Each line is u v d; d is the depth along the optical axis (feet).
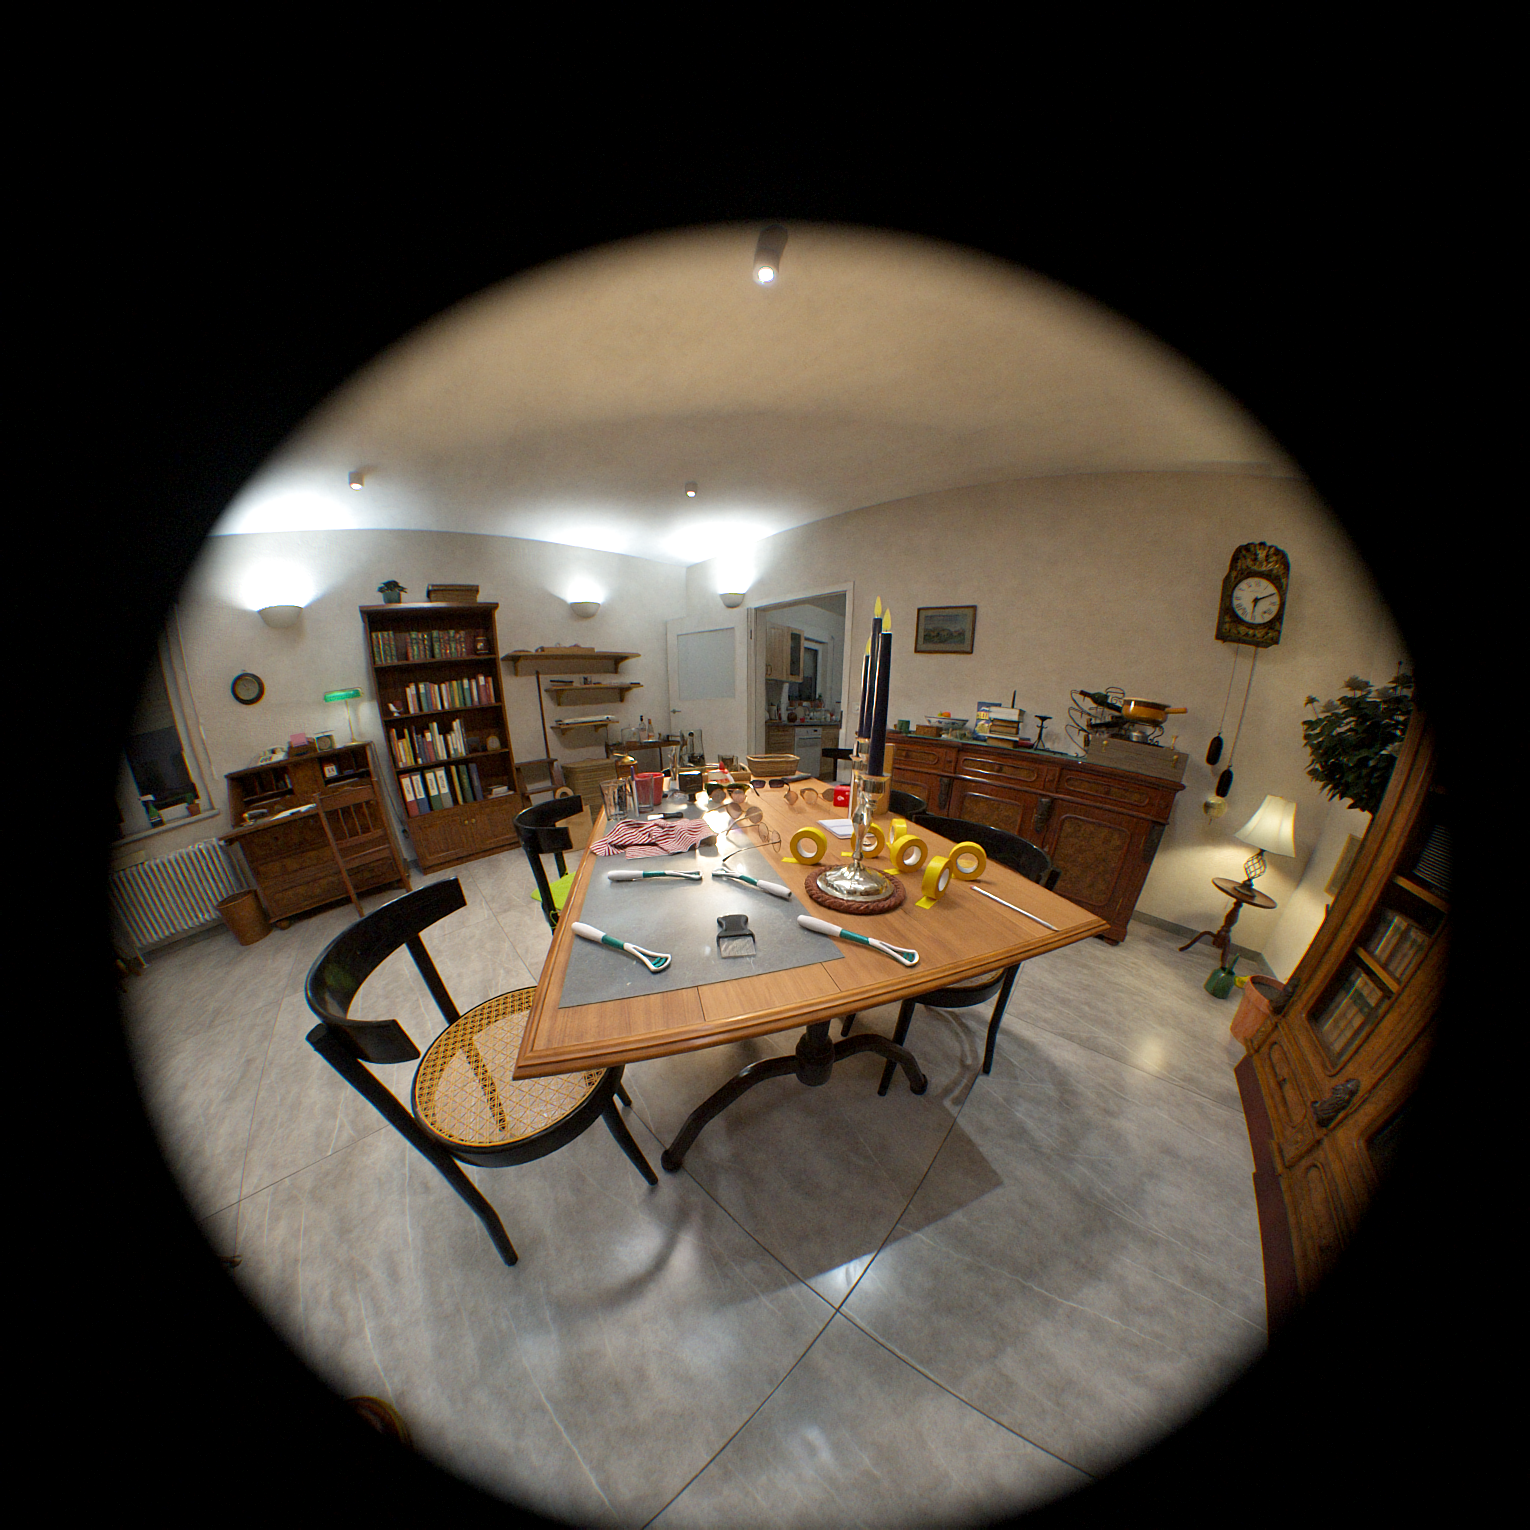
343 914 6.287
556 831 3.240
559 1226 2.321
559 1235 2.259
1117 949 5.849
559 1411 1.242
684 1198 2.660
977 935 1.807
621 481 6.051
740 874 2.291
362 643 6.100
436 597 6.828
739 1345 1.738
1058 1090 3.482
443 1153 1.546
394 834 7.528
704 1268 2.186
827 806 4.090
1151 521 4.186
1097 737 5.195
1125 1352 1.360
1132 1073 3.531
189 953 4.282
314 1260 1.503
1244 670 4.154
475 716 8.705
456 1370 1.279
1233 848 5.129
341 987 1.448
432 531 6.170
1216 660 4.421
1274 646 3.671
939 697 8.182
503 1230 1.914
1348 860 3.148
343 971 1.502
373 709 6.818
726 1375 1.569
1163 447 3.154
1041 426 3.690
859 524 7.671
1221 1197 2.082
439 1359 1.301
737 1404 1.419
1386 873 1.654
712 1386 1.505
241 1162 1.849
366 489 3.931
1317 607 2.954
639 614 11.229
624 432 4.510
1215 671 4.497
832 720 19.644
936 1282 2.059
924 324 2.378
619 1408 1.325
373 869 6.810
